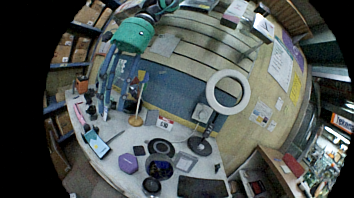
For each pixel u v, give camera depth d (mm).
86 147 67
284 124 530
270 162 356
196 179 201
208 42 362
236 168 654
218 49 373
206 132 366
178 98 452
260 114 496
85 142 69
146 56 375
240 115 498
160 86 432
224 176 252
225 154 588
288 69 384
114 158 129
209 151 347
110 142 157
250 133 538
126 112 313
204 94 447
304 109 420
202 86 435
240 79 299
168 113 476
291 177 183
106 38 60
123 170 115
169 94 445
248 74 406
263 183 456
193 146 337
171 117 483
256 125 521
